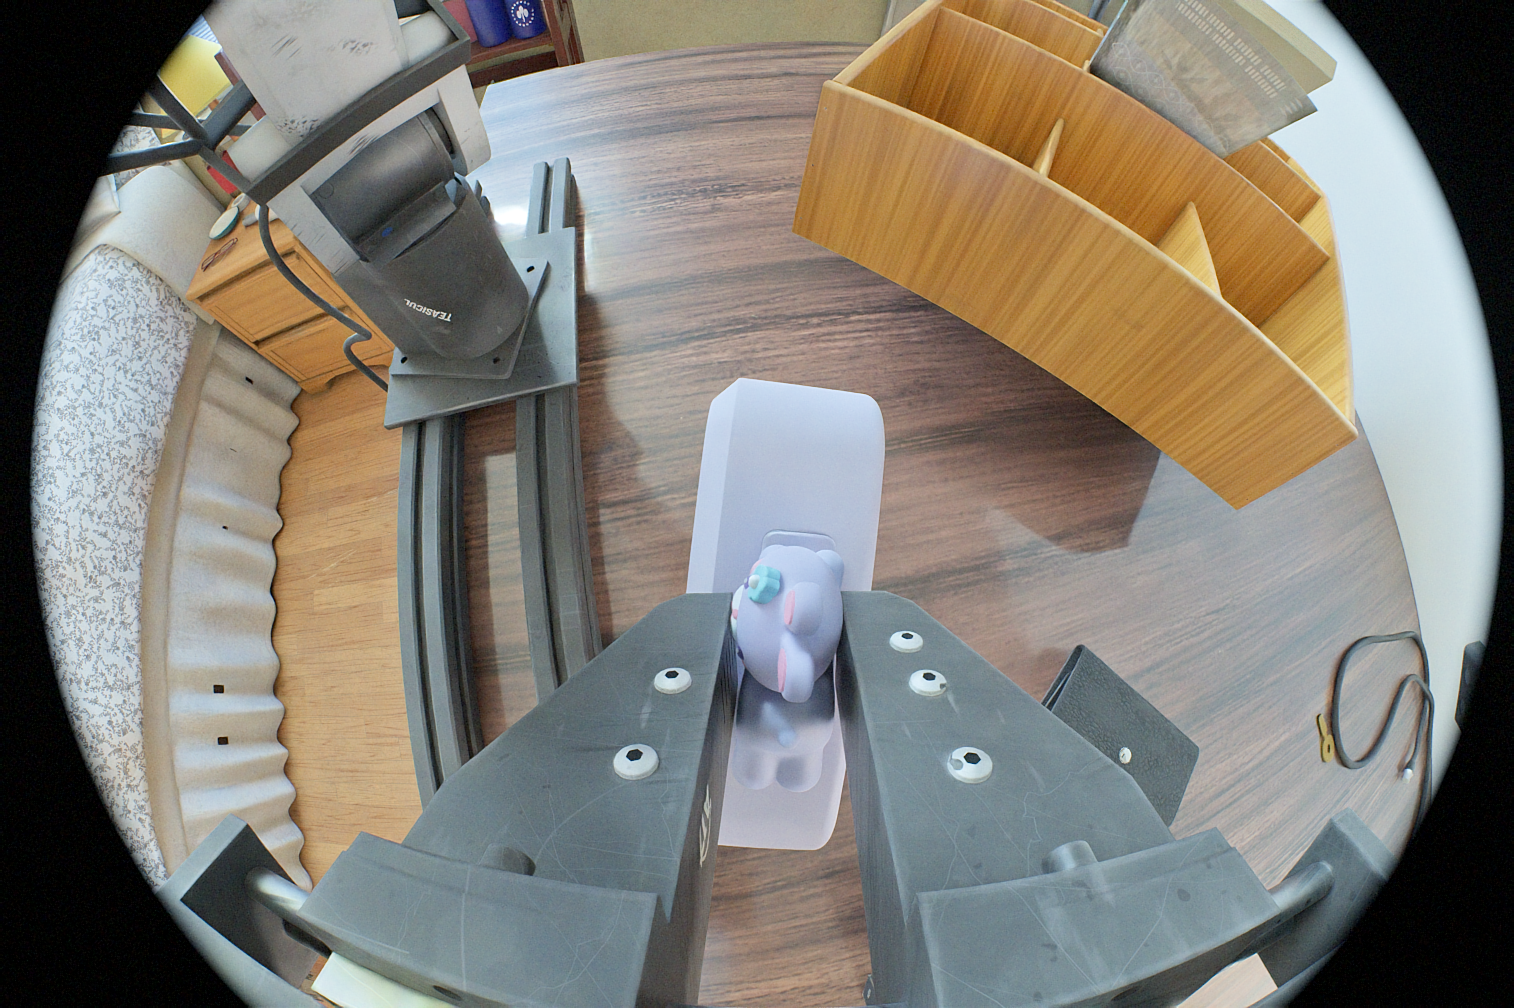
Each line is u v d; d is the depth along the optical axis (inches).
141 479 22.35
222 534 32.88
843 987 7.59
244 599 33.95
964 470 11.50
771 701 3.70
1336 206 11.82
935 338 12.69
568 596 9.01
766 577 3.39
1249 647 10.22
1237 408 7.58
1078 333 8.81
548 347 10.46
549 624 8.88
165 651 23.11
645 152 14.81
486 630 9.80
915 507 11.14
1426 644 9.91
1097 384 9.39
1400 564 11.29
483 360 10.13
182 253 25.70
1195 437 8.69
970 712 2.57
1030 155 10.93
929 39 9.75
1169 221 9.93
